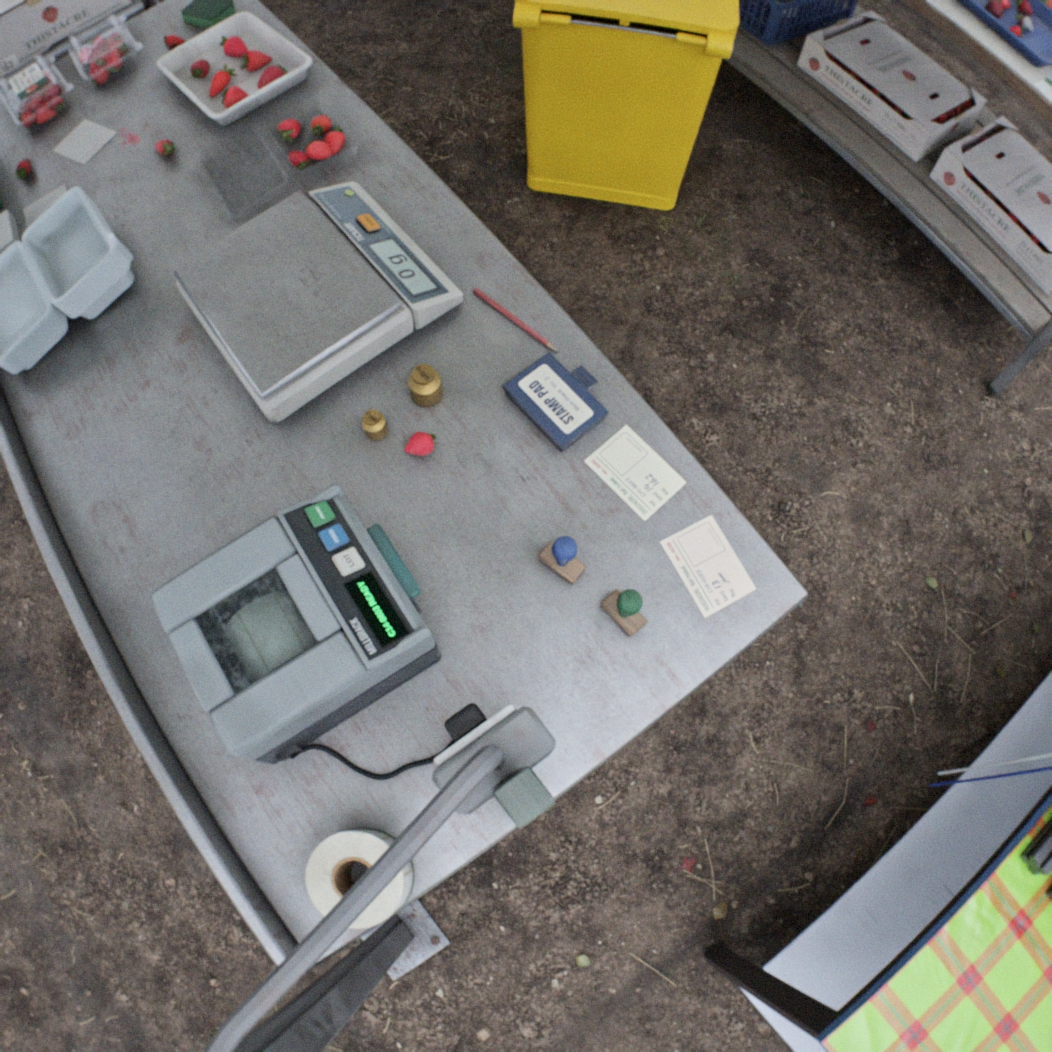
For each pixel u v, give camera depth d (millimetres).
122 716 831
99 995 1479
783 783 1712
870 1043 849
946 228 1902
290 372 950
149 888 1578
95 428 1007
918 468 1983
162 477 987
